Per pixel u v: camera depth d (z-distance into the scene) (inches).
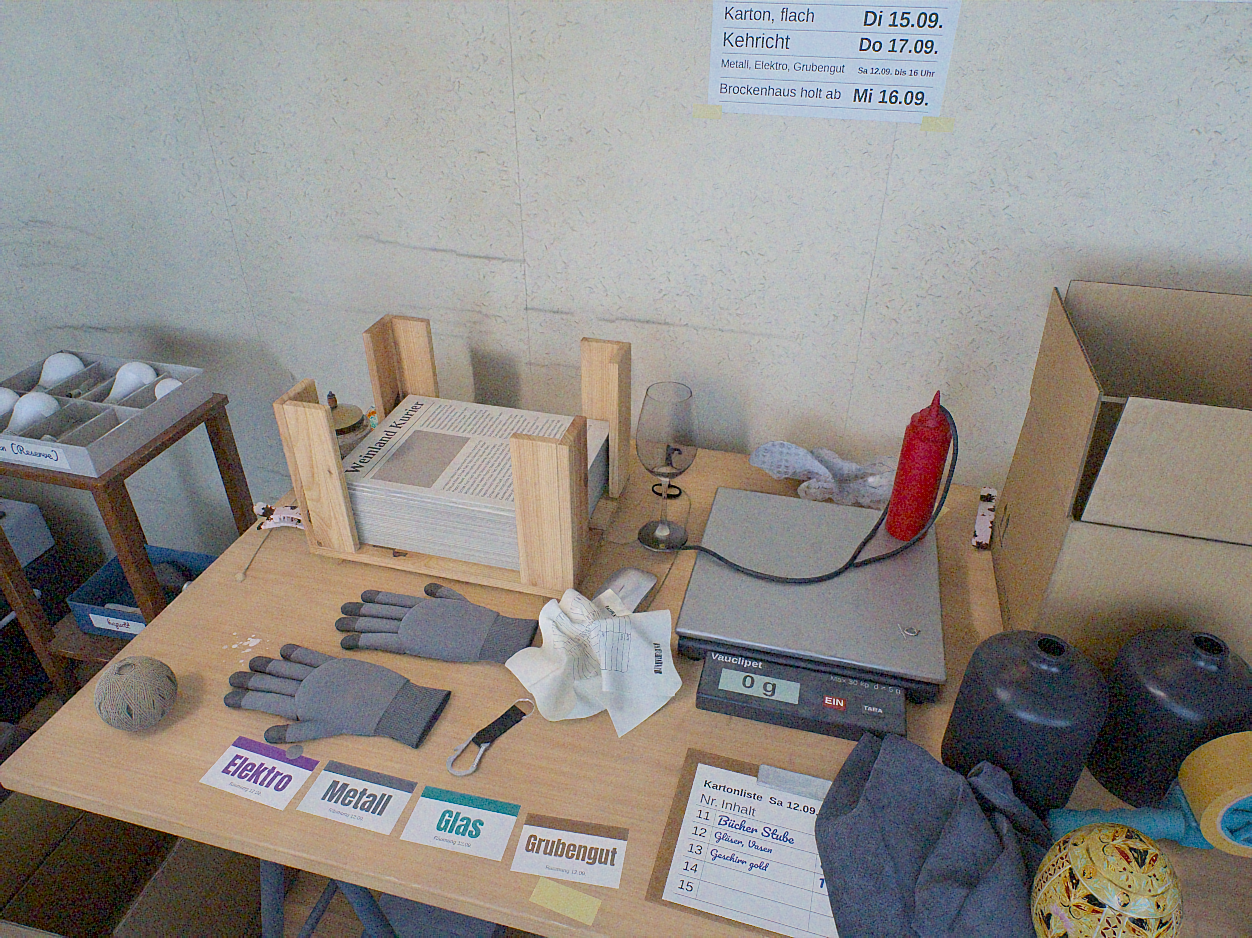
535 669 37.45
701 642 38.08
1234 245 42.24
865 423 52.57
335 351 60.12
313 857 30.58
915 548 42.96
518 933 57.54
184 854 47.43
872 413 52.09
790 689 35.87
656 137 46.60
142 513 75.20
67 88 54.36
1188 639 30.58
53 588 73.22
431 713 35.26
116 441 48.38
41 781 33.16
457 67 47.34
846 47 41.92
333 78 49.50
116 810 32.51
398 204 52.75
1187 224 42.27
